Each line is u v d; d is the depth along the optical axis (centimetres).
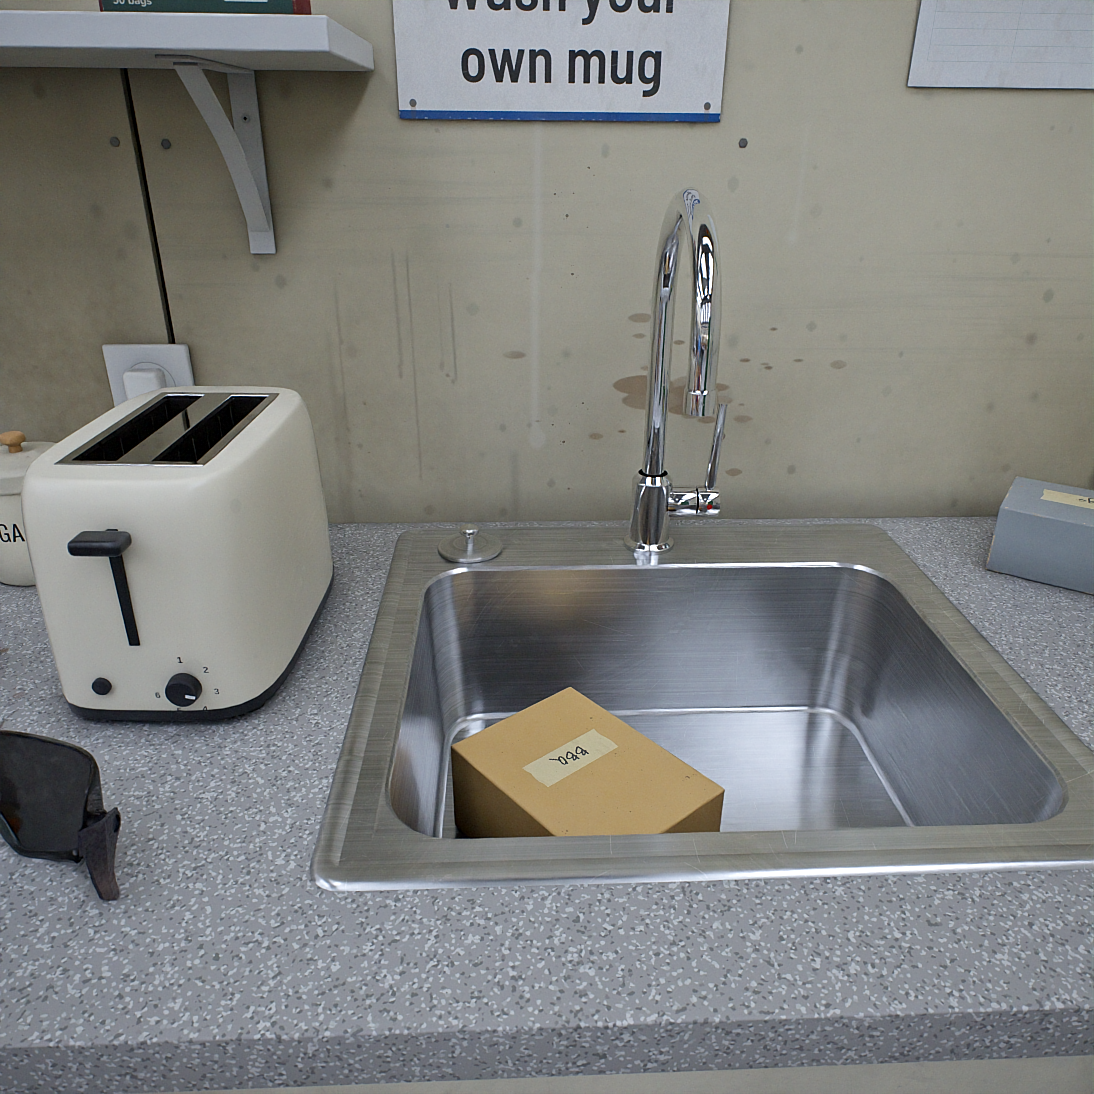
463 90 80.4
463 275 87.8
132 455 61.9
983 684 70.5
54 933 48.2
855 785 84.9
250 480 62.2
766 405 95.2
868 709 90.5
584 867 52.3
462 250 86.8
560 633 91.4
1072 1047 46.1
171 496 57.9
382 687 69.2
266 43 59.2
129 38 58.7
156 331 88.7
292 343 89.9
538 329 90.5
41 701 67.6
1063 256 89.8
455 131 82.2
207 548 59.4
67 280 86.2
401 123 81.7
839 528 97.6
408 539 93.9
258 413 71.4
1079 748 62.9
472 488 97.7
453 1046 43.8
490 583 88.9
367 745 62.7
